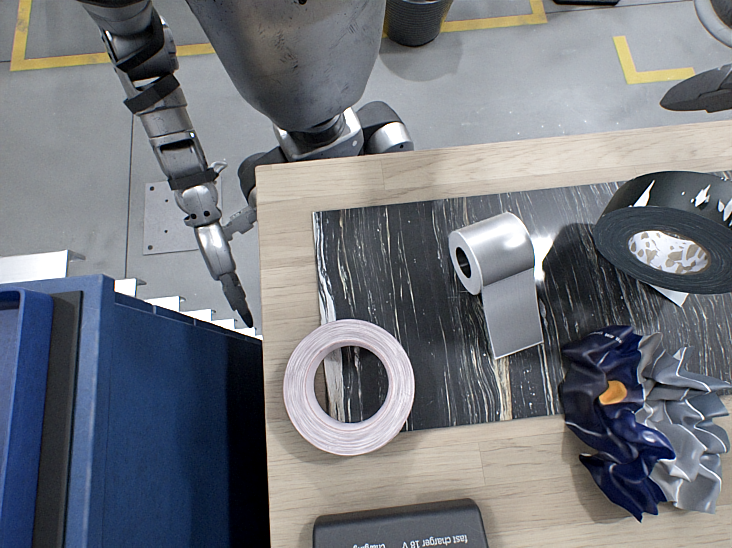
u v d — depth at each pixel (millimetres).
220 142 1483
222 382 554
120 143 1483
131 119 1509
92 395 292
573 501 371
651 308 413
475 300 415
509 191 450
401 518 341
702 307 413
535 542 363
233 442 573
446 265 425
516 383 394
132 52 449
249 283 1349
